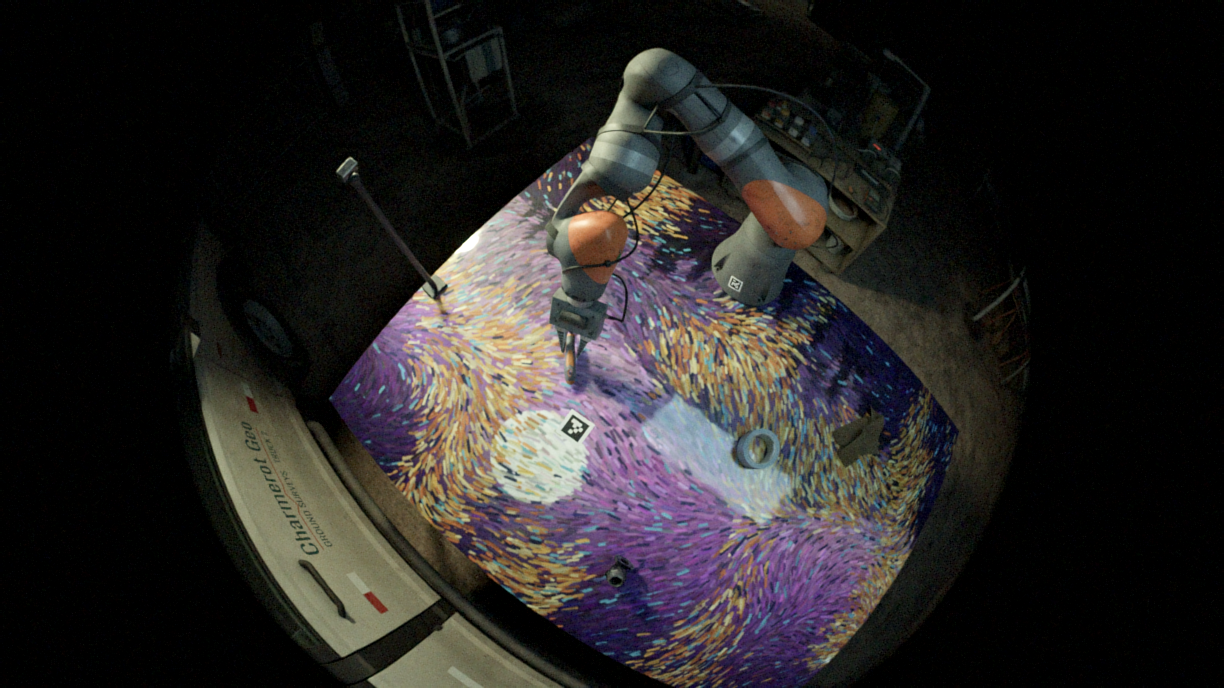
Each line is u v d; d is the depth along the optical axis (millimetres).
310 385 1784
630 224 1179
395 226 2119
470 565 1519
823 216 722
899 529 844
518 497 920
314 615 439
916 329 1916
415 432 968
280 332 1679
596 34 2924
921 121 1260
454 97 1864
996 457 1530
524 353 1044
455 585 1478
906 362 1844
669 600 827
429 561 1512
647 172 709
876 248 2108
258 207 2305
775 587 823
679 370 1030
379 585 812
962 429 1673
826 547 854
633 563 865
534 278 1116
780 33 3284
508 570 853
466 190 2195
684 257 1142
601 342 1055
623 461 953
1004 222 2635
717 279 1109
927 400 988
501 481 932
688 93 596
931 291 2018
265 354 1269
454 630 906
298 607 413
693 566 859
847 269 2041
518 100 2503
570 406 998
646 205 1205
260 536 491
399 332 1062
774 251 915
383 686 376
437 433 969
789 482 926
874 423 942
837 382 1016
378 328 1898
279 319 1712
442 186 2213
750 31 3179
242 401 825
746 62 2821
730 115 648
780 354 1045
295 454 995
